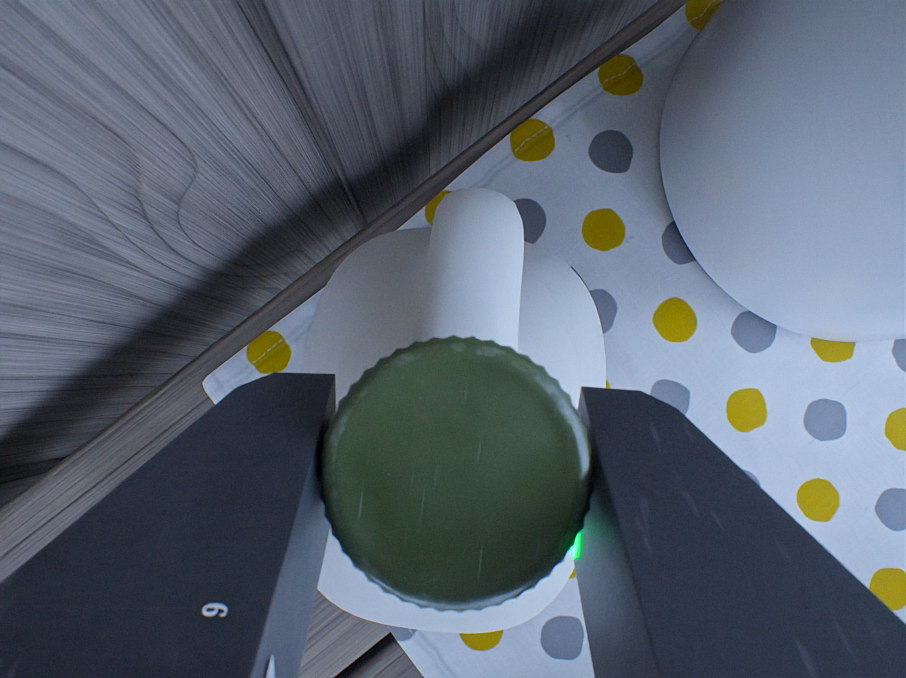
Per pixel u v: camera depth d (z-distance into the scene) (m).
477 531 0.106
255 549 0.089
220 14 0.168
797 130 0.191
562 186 0.298
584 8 0.352
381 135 0.289
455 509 0.106
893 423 0.296
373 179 0.333
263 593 0.083
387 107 0.267
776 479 0.294
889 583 0.292
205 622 0.079
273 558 0.088
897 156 0.162
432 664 0.287
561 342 0.161
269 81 0.209
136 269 0.259
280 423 0.111
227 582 0.084
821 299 0.240
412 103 0.281
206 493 0.097
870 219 0.184
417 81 0.265
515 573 0.106
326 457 0.106
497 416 0.107
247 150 0.237
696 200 0.266
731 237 0.254
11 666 0.074
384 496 0.106
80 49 0.147
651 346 0.295
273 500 0.097
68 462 0.289
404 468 0.106
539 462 0.107
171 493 0.097
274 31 0.176
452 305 0.135
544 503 0.106
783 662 0.079
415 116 0.297
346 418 0.106
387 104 0.265
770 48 0.196
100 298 0.259
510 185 0.298
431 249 0.140
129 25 0.150
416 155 0.346
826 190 0.192
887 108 0.157
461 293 0.135
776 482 0.294
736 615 0.084
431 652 0.288
